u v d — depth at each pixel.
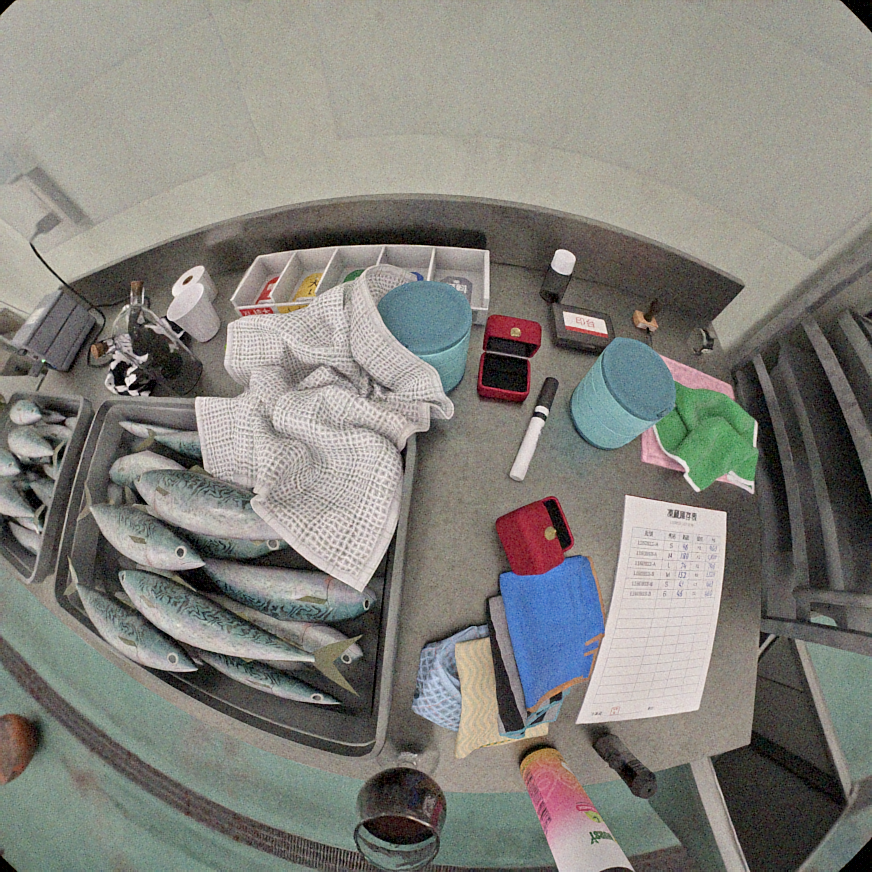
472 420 0.373
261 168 0.317
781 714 0.432
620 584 0.292
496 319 0.327
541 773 0.179
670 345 0.413
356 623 0.282
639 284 0.429
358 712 0.242
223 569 0.279
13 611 0.852
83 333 0.478
